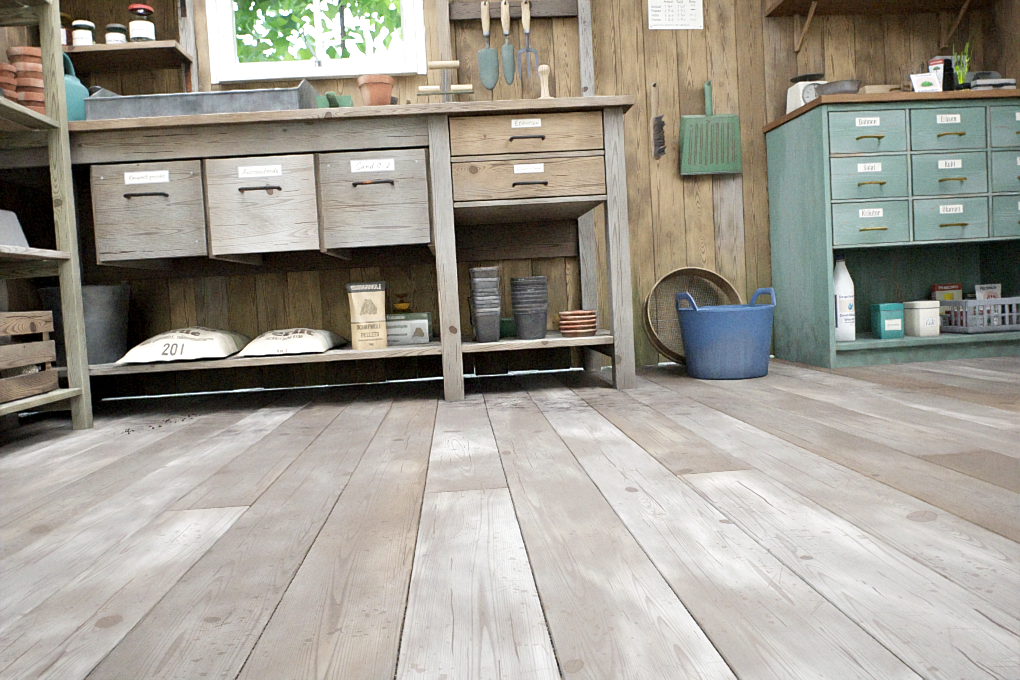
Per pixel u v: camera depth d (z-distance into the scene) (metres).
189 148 2.097
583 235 2.699
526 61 2.717
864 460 1.206
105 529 1.061
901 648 0.596
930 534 0.851
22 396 1.790
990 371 2.119
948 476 1.082
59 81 1.972
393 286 2.733
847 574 0.752
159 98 2.090
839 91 2.377
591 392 2.178
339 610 0.740
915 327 2.511
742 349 2.246
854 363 2.417
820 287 2.430
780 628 0.646
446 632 0.678
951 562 0.765
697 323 2.289
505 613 0.711
